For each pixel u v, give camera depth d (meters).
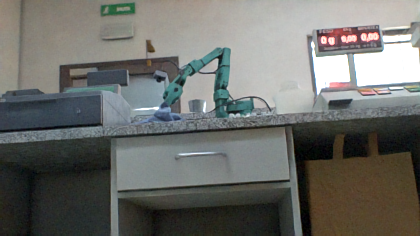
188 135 1.364
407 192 1.434
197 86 4.070
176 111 4.027
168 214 1.871
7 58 4.022
